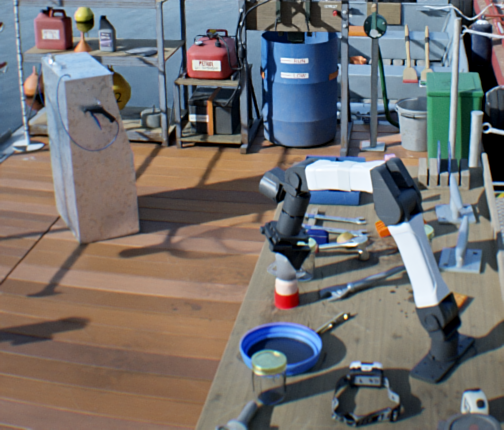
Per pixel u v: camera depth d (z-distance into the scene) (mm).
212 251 4047
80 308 3494
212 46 5309
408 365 1816
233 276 3808
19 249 3996
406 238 1810
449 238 2428
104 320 3409
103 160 4066
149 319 3433
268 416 1643
